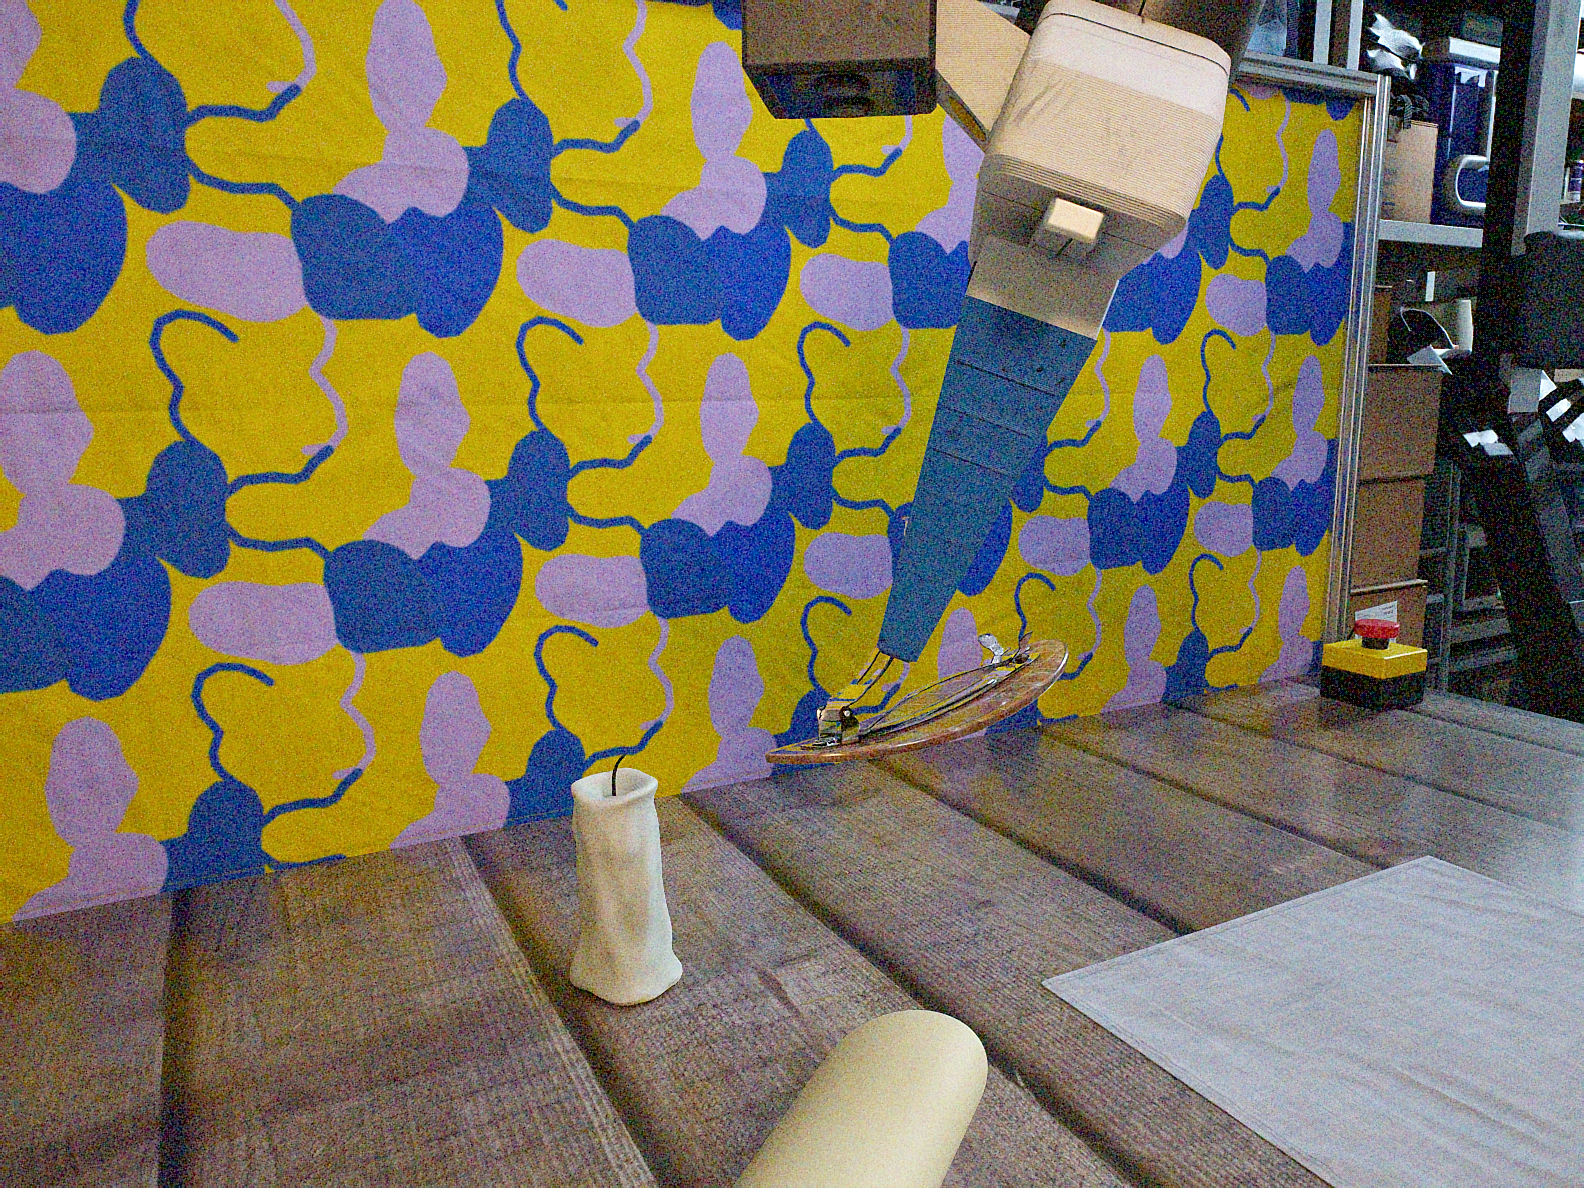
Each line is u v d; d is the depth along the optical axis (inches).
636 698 33.40
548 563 31.49
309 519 28.38
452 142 28.57
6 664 25.83
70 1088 20.18
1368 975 23.32
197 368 26.70
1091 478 40.45
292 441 27.92
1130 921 25.90
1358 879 27.84
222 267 26.61
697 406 32.85
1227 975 23.40
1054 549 40.16
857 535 36.15
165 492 26.79
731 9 31.46
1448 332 126.56
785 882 28.22
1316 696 44.34
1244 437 43.83
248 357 27.17
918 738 9.96
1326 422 45.95
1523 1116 18.78
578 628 32.20
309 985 23.60
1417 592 67.67
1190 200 7.22
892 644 10.34
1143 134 7.14
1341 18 90.24
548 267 30.20
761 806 33.42
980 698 11.08
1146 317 40.48
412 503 29.50
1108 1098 19.47
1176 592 43.41
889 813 32.73
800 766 36.52
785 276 33.52
